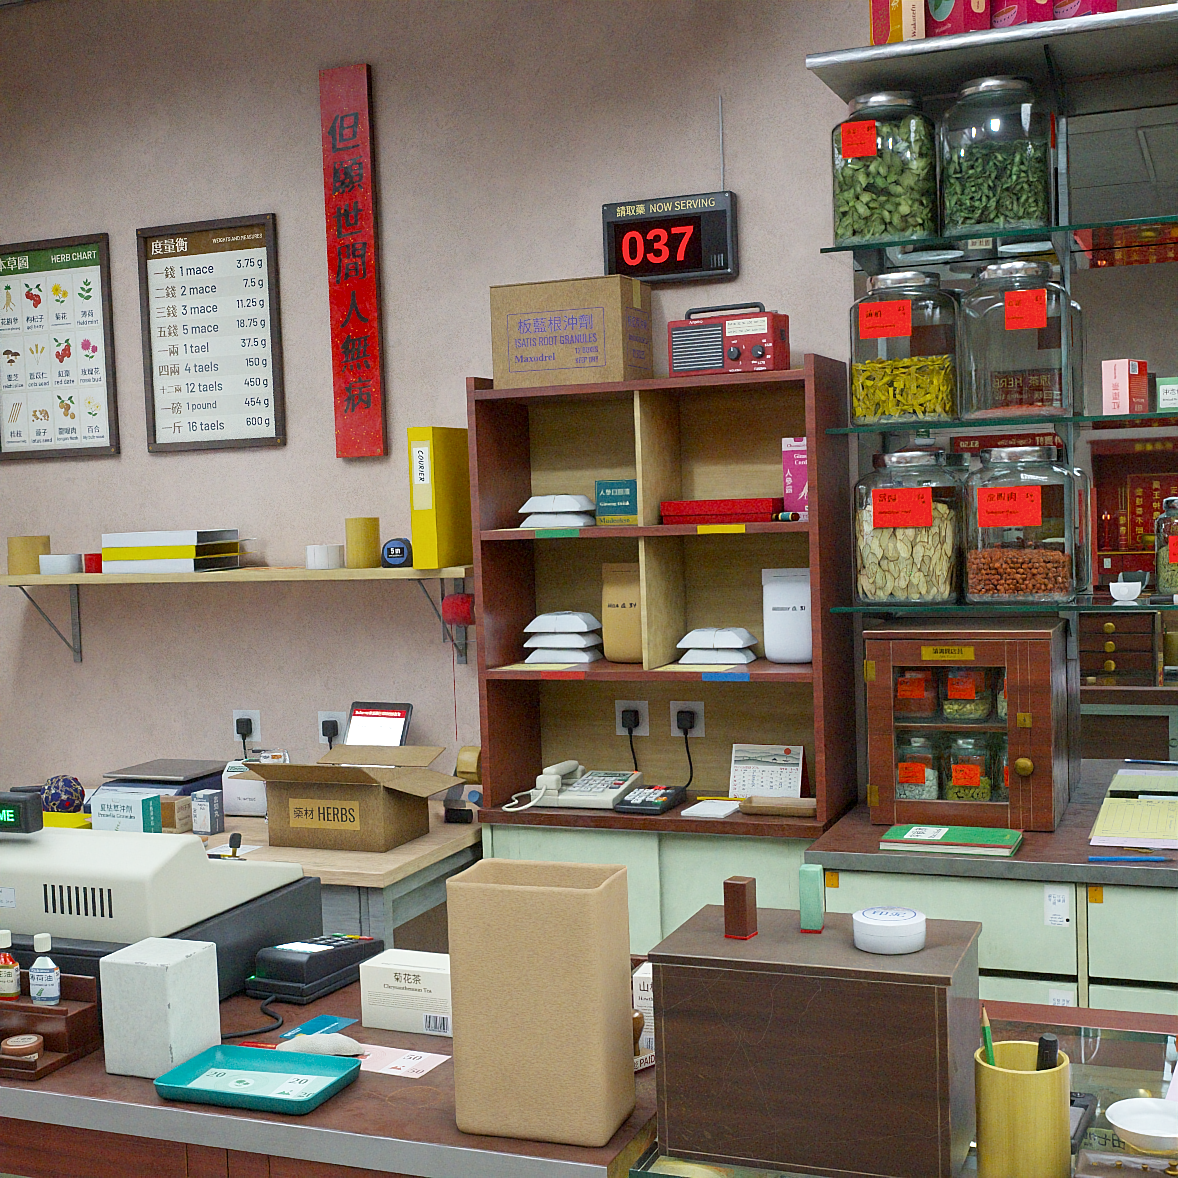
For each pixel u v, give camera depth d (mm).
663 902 3360
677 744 3604
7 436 4257
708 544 3544
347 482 3887
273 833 3393
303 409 3918
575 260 3625
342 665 3928
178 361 4038
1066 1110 1375
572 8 3585
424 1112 1623
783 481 3354
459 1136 1559
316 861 3238
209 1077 1732
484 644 3456
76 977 1851
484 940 1541
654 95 3528
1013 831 2973
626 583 3476
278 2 3865
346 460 3883
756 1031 1441
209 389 4009
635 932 3369
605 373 3363
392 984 1875
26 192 4186
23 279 4201
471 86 3691
